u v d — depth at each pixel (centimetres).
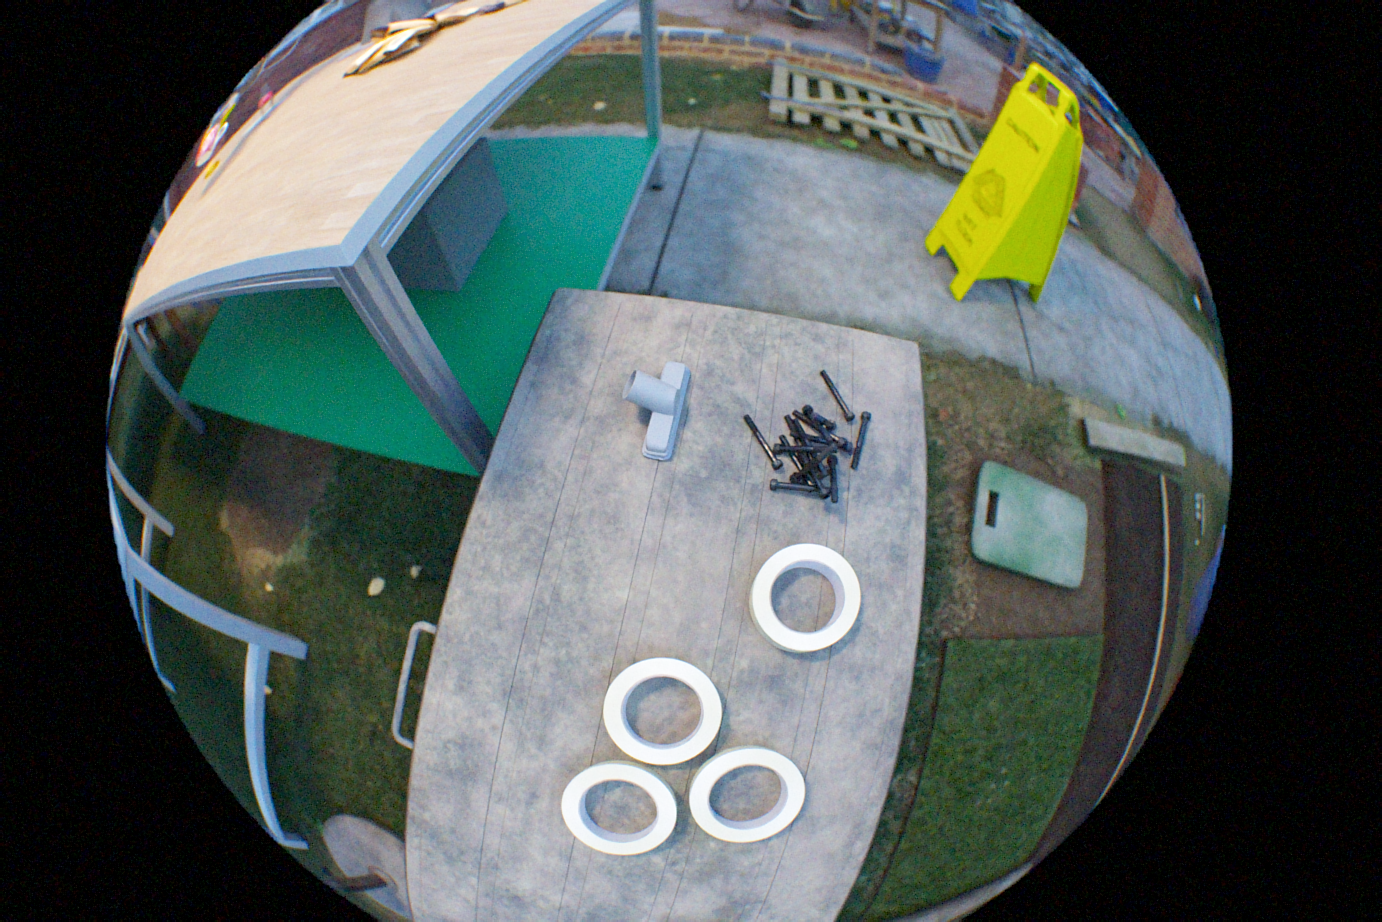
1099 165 233.2
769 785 44.1
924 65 225.9
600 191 133.7
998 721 87.5
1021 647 94.5
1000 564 104.4
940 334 138.5
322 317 118.8
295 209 39.1
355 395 106.0
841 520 57.2
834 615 51.4
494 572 55.4
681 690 49.4
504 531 57.5
